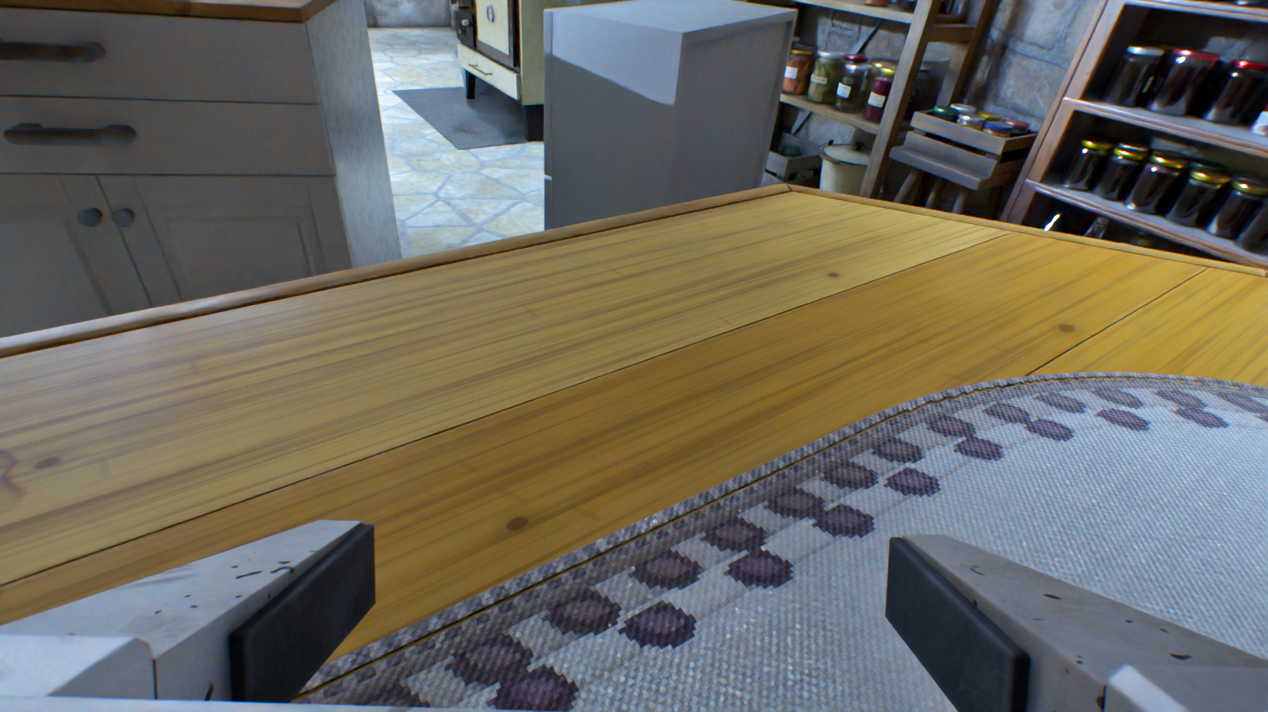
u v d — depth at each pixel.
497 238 2.138
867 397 0.300
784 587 0.208
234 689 0.066
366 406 0.267
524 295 0.354
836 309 0.369
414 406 0.269
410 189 2.435
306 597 0.077
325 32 1.130
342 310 0.327
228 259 1.187
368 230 1.422
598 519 0.227
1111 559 0.228
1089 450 0.278
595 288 0.367
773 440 0.269
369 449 0.247
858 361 0.325
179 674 0.058
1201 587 0.221
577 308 0.347
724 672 0.182
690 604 0.200
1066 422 0.294
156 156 1.062
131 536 0.206
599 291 0.364
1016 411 0.298
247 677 0.066
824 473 0.253
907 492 0.248
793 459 0.258
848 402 0.296
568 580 0.203
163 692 0.057
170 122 1.037
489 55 3.133
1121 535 0.238
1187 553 0.233
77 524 0.208
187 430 0.247
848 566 0.217
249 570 0.076
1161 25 1.524
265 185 1.122
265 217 1.160
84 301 1.180
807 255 0.428
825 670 0.185
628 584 0.204
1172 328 0.382
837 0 1.944
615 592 0.201
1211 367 0.348
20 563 0.195
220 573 0.075
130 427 0.246
